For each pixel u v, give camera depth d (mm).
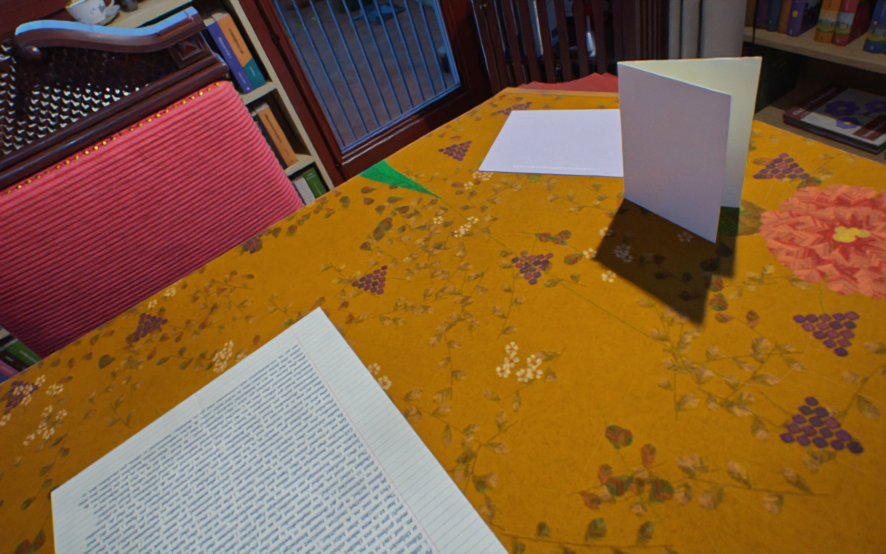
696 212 487
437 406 455
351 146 2084
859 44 1396
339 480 434
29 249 697
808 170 516
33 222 688
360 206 681
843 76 1689
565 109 700
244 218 802
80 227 709
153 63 710
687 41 1620
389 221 644
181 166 735
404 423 453
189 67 720
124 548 447
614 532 354
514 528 373
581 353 451
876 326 398
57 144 690
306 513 423
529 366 457
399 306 546
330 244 646
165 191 736
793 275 445
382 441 447
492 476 402
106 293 755
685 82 413
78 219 705
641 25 1377
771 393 386
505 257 551
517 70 1538
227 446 487
